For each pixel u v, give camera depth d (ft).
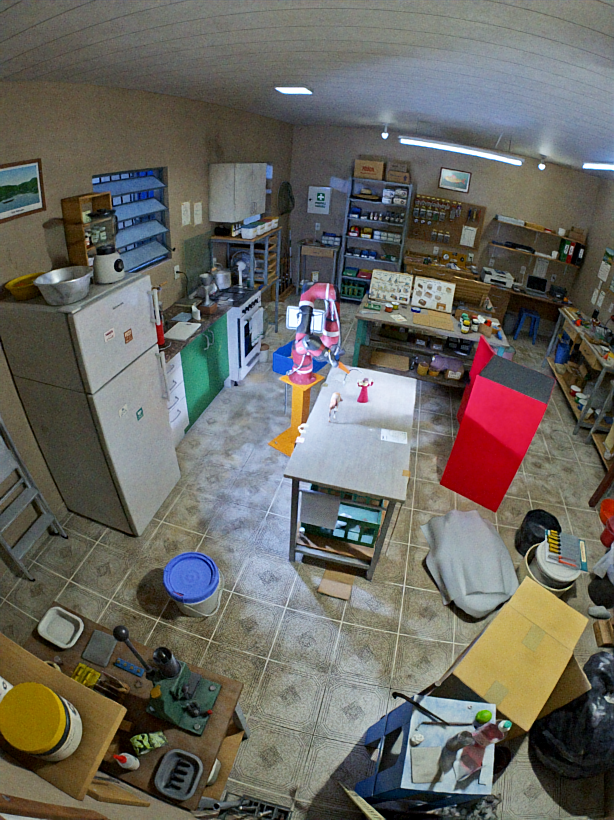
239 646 6.286
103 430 6.152
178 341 9.262
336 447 6.924
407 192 17.640
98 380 5.788
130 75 5.481
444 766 2.976
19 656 1.476
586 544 8.438
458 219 17.680
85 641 3.641
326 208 18.573
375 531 7.326
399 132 16.083
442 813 4.010
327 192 18.103
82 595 6.604
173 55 4.550
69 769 1.104
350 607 7.111
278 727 5.169
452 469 9.590
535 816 3.711
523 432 7.988
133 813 1.316
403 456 6.848
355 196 18.350
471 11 2.443
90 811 0.794
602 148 7.367
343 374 8.995
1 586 6.176
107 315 5.668
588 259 16.022
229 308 11.270
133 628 6.263
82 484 7.305
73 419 6.206
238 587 7.280
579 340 13.194
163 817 1.592
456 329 11.897
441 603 7.230
